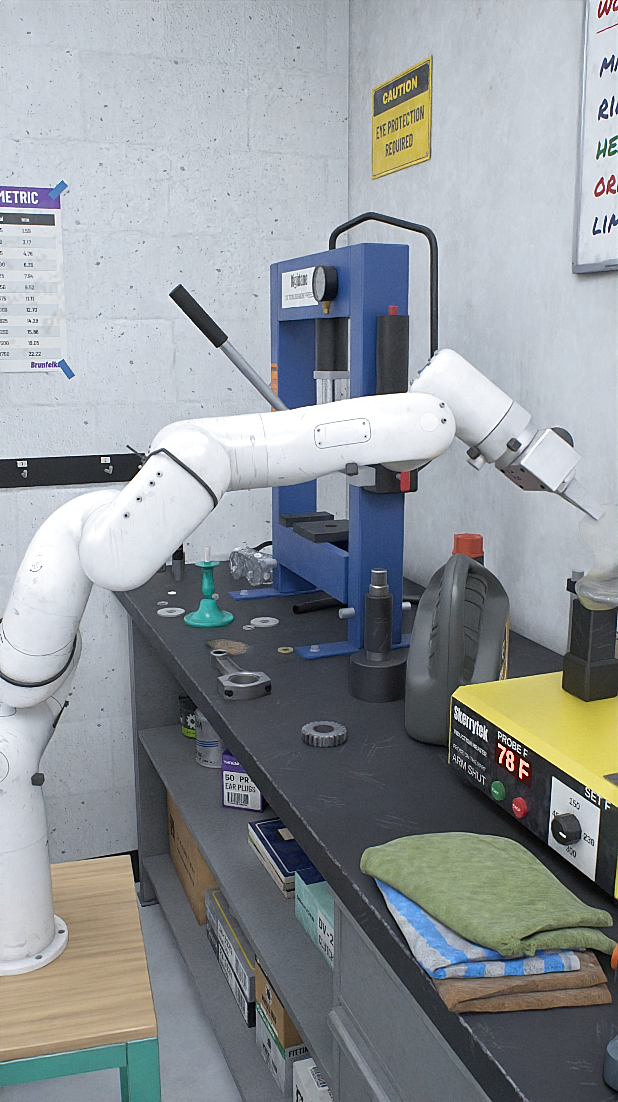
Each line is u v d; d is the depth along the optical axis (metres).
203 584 1.934
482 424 1.100
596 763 0.993
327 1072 1.263
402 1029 1.010
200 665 1.686
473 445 1.123
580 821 0.975
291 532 2.017
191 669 1.666
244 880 1.727
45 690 1.088
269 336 2.463
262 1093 1.688
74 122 2.193
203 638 1.840
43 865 1.148
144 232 2.300
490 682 1.233
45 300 2.248
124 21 2.187
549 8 1.624
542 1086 0.722
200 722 2.180
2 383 2.252
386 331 1.597
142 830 2.464
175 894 2.314
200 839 1.871
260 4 2.288
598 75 1.509
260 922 1.600
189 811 1.984
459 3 1.889
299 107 2.372
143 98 2.237
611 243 1.516
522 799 1.075
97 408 2.343
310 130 2.394
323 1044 1.316
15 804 1.100
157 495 0.979
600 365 1.582
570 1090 0.717
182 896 2.306
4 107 2.134
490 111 1.821
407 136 2.131
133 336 2.340
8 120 2.143
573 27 1.569
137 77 2.222
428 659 1.348
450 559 1.338
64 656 1.092
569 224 1.627
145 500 0.979
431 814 1.151
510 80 1.750
